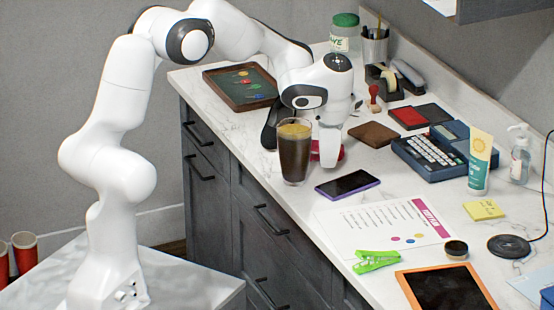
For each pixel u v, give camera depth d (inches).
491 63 136.92
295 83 125.08
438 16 144.83
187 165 157.15
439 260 118.57
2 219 176.41
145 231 185.94
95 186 116.13
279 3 179.48
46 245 180.25
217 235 153.49
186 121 154.06
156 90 177.51
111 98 114.37
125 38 114.44
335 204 127.09
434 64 146.11
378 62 149.90
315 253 127.56
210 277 125.86
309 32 176.84
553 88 127.64
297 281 132.44
